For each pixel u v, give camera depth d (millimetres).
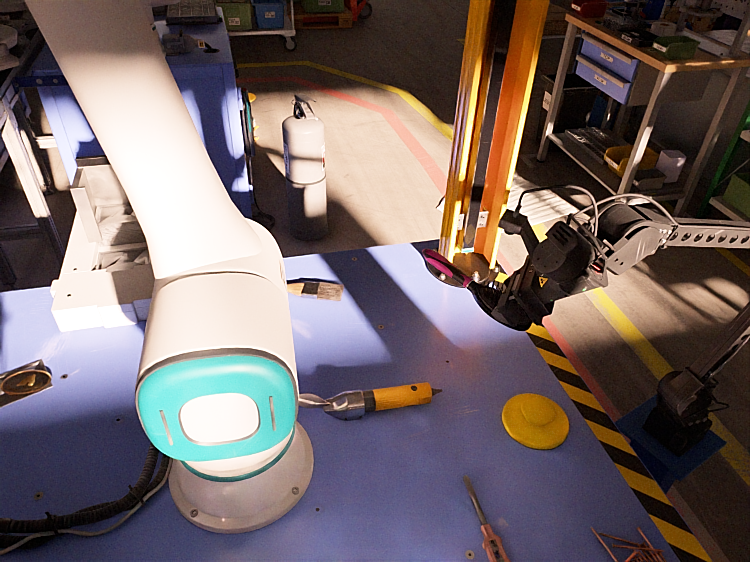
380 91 4681
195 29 2735
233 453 784
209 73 2396
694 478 1959
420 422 1084
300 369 1177
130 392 1115
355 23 6227
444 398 1132
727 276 2869
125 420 1063
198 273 818
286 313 826
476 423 1087
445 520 933
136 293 1253
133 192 754
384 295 1373
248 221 929
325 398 1120
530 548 903
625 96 2883
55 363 1166
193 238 802
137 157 719
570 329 2519
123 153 715
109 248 1415
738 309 2671
